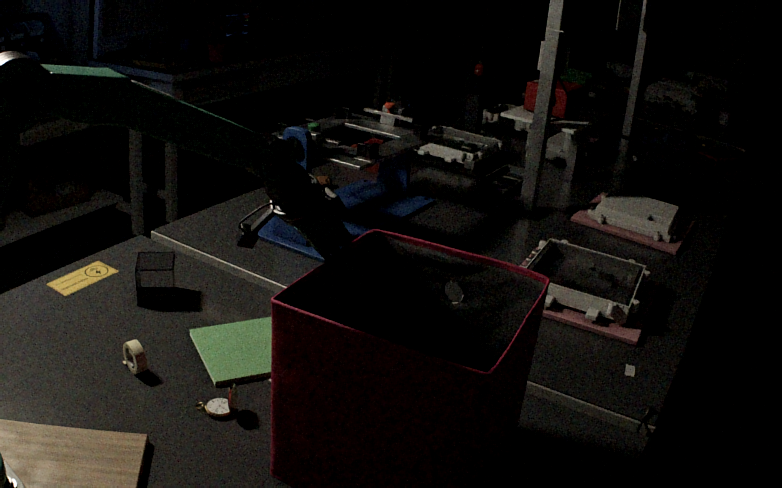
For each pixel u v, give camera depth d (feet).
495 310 3.305
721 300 11.693
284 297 2.779
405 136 5.804
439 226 5.979
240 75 12.630
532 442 3.480
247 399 3.576
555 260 5.372
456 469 2.572
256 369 3.775
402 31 18.281
